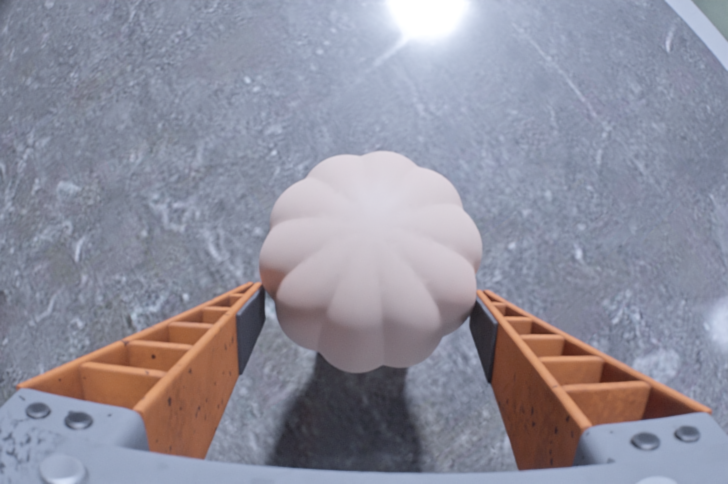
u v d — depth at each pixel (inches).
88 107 9.66
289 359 8.18
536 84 9.83
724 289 8.55
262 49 10.03
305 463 7.68
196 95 9.70
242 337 5.13
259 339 8.28
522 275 8.63
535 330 4.97
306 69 9.87
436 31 10.20
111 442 2.46
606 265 8.69
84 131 9.48
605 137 9.49
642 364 8.15
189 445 3.59
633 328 8.34
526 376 3.97
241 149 9.32
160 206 8.97
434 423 7.89
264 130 9.45
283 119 9.52
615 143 9.45
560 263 8.70
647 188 9.17
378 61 9.94
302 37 10.13
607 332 8.33
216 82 9.79
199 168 9.20
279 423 7.87
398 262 5.01
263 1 10.46
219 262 8.67
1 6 11.10
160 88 9.76
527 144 9.40
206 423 4.04
